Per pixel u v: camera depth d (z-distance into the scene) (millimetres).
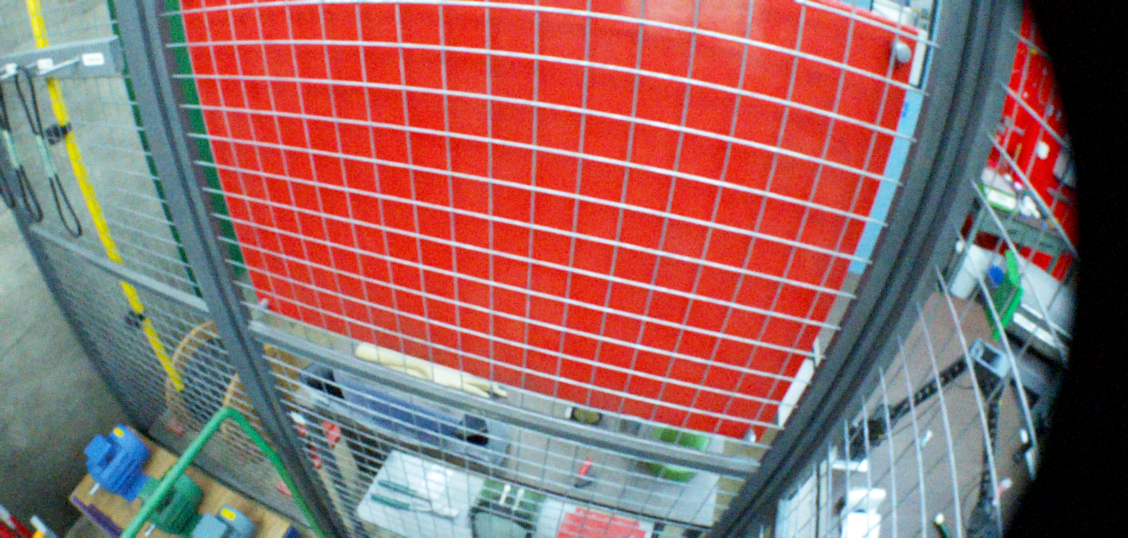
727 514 811
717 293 626
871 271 481
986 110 299
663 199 587
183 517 1534
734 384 694
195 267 957
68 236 1642
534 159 593
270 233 888
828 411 589
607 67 498
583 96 530
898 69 389
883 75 401
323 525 1600
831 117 452
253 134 735
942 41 325
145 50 691
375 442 1830
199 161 828
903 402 969
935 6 1485
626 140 566
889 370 1372
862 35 391
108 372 1787
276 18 639
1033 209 1793
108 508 1599
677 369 719
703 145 532
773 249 562
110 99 1699
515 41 549
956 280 2276
